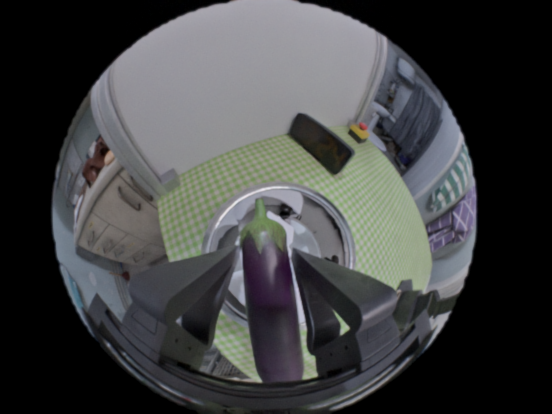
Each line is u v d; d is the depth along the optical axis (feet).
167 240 0.761
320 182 0.991
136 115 0.334
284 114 0.984
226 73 0.458
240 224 0.751
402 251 0.761
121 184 0.768
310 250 0.782
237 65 0.426
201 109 0.619
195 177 0.969
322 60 0.461
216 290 0.207
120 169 0.657
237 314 0.416
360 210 0.912
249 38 0.223
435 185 0.779
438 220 0.757
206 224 0.824
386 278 0.676
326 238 0.711
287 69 0.550
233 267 0.275
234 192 0.923
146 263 2.362
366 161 1.175
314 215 0.721
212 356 1.482
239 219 0.709
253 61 0.429
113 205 0.808
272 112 0.916
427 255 0.691
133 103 0.246
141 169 0.571
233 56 0.347
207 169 1.002
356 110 1.220
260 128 1.026
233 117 0.808
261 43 0.285
